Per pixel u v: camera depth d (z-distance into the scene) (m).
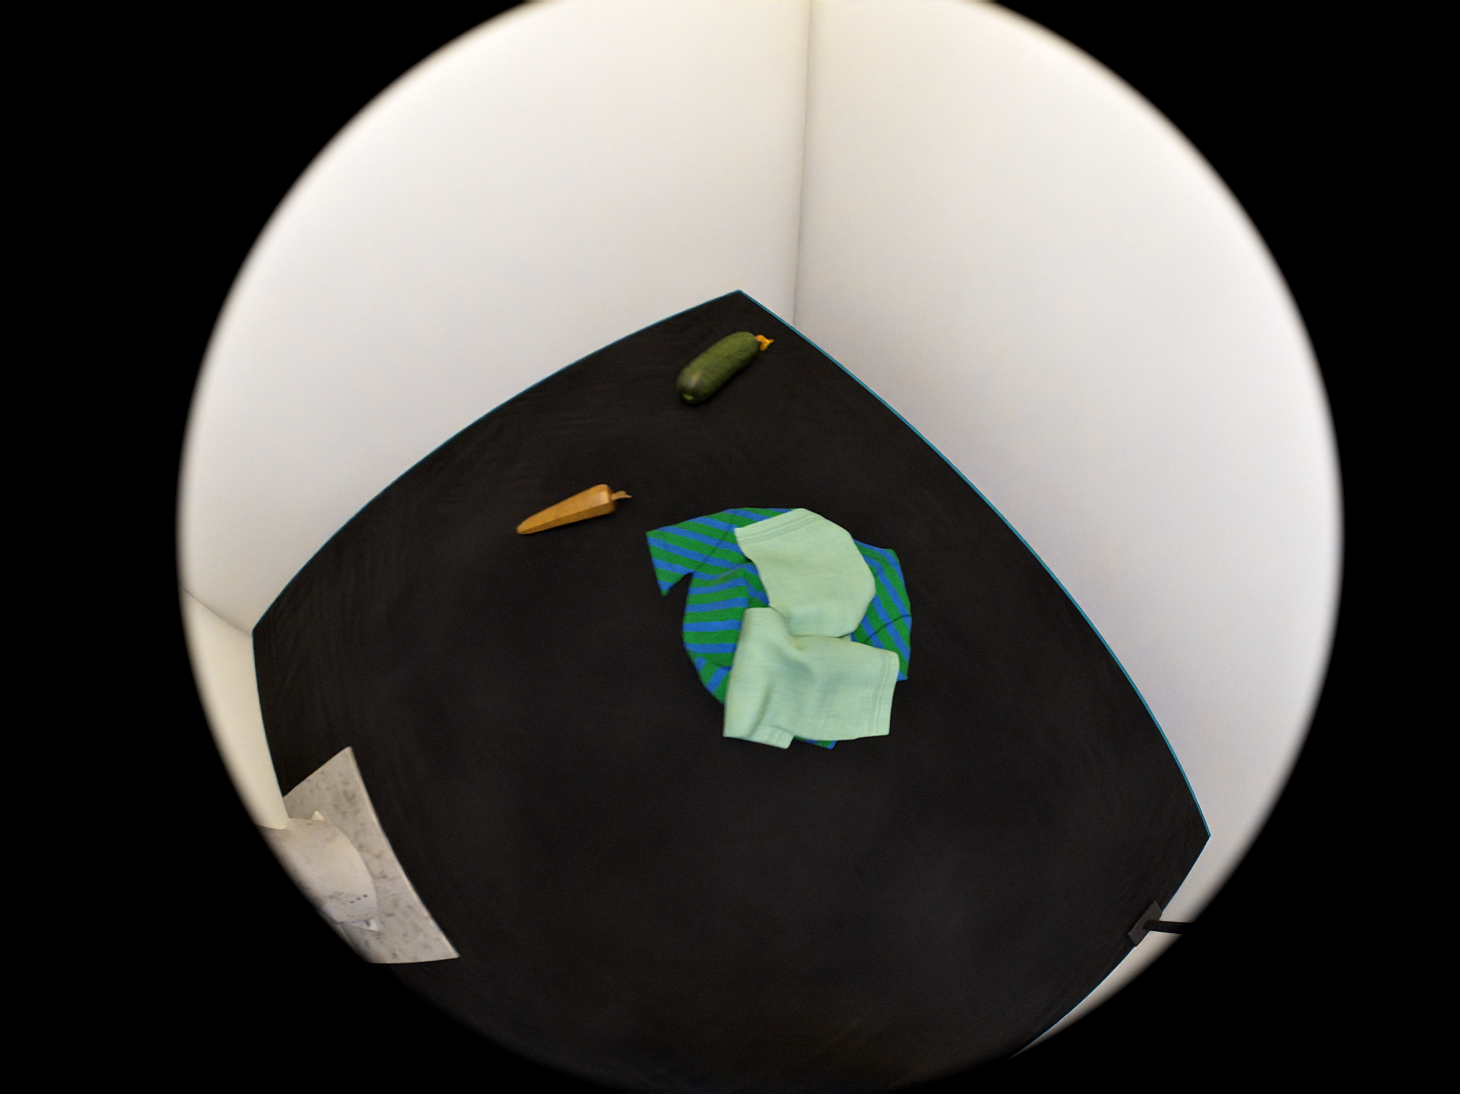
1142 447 0.419
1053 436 0.558
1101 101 0.155
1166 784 0.311
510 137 0.336
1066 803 0.328
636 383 0.583
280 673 0.354
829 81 0.429
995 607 0.437
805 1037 0.209
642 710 0.391
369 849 0.261
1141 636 0.529
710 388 0.538
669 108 0.424
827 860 0.324
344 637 0.400
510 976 0.222
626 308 0.720
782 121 0.525
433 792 0.328
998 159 0.349
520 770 0.354
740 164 0.578
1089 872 0.278
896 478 0.511
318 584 0.432
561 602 0.439
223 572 0.354
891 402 0.866
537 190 0.439
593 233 0.559
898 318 0.712
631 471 0.514
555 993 0.221
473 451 0.535
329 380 0.411
